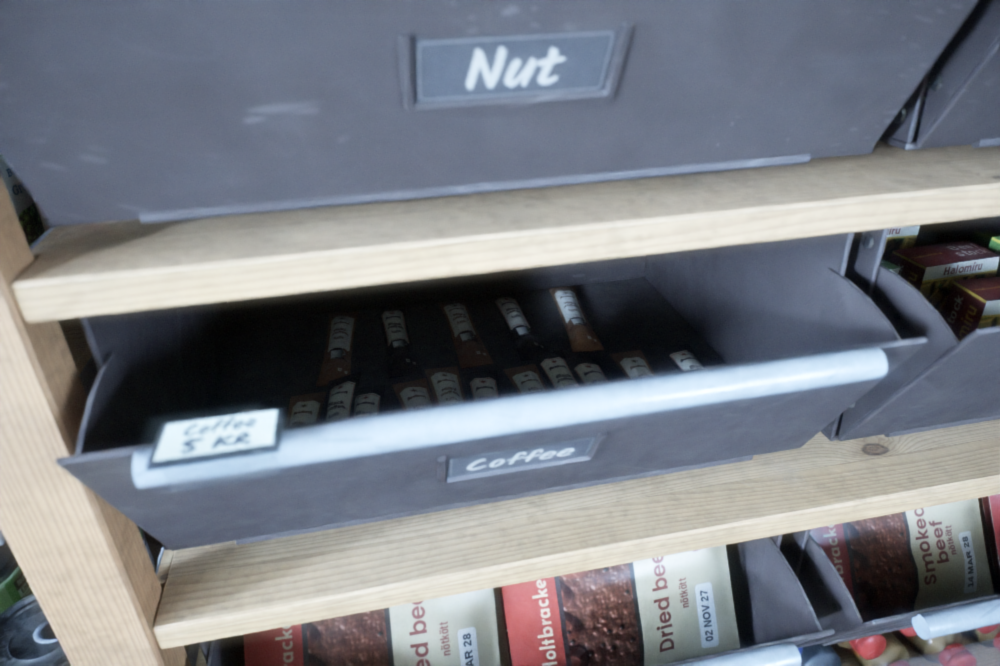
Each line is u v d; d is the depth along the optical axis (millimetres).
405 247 295
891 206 335
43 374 289
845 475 459
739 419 360
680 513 432
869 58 285
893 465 466
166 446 250
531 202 338
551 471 374
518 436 321
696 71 273
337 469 313
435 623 474
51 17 208
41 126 239
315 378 511
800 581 496
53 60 219
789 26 263
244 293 290
